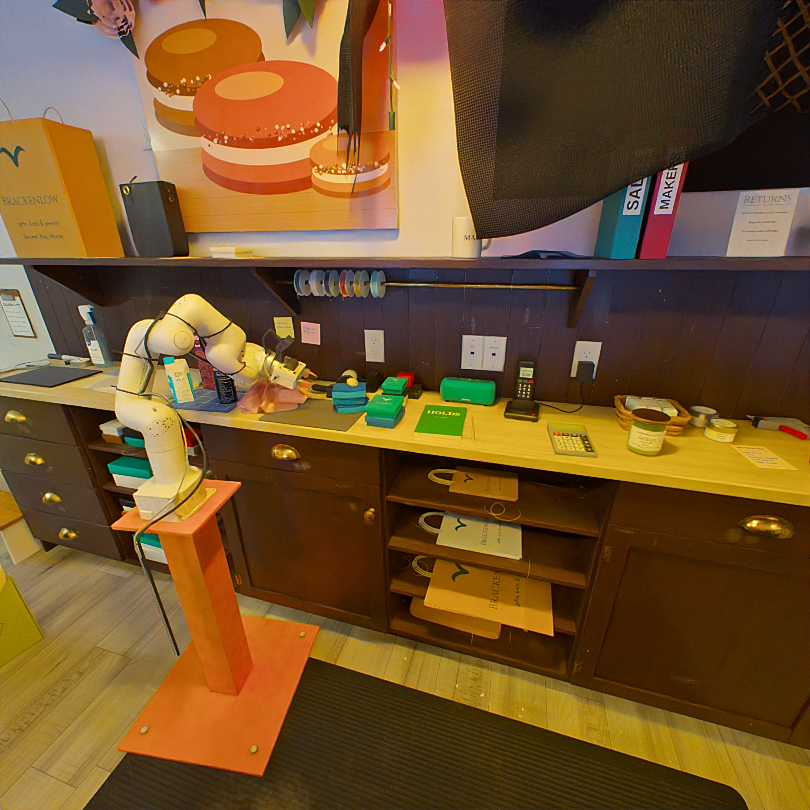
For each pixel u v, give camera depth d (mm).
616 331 1121
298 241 1293
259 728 1164
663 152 643
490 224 804
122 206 1432
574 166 717
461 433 1023
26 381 1463
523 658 1264
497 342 1228
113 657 1386
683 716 1201
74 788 1053
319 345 1415
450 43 702
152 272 1500
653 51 623
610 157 691
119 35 1132
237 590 1632
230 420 1158
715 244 986
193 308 915
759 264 772
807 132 856
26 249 1366
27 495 1684
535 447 974
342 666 1349
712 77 593
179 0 1090
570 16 655
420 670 1335
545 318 1161
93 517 1603
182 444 957
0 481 1996
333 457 1121
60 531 1704
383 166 1104
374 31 990
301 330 1411
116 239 1411
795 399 1061
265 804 1015
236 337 1031
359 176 1132
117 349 1709
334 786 1048
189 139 1233
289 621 1513
